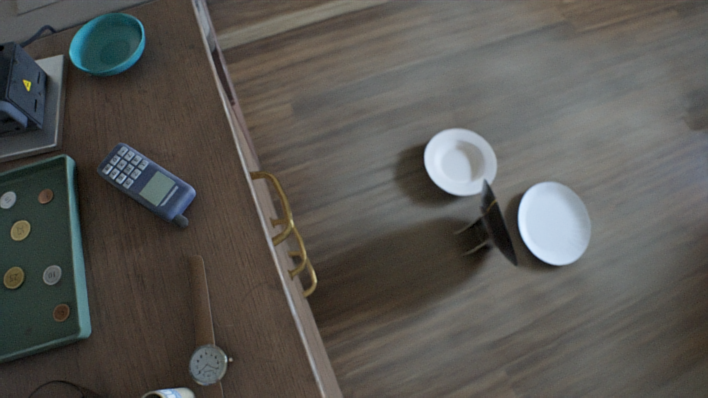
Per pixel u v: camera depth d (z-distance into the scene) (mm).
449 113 1492
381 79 1538
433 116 1484
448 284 1269
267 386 408
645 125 1496
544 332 1220
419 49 1594
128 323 426
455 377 1171
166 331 425
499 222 1084
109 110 521
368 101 1501
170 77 541
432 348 1199
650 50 1633
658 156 1449
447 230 1331
